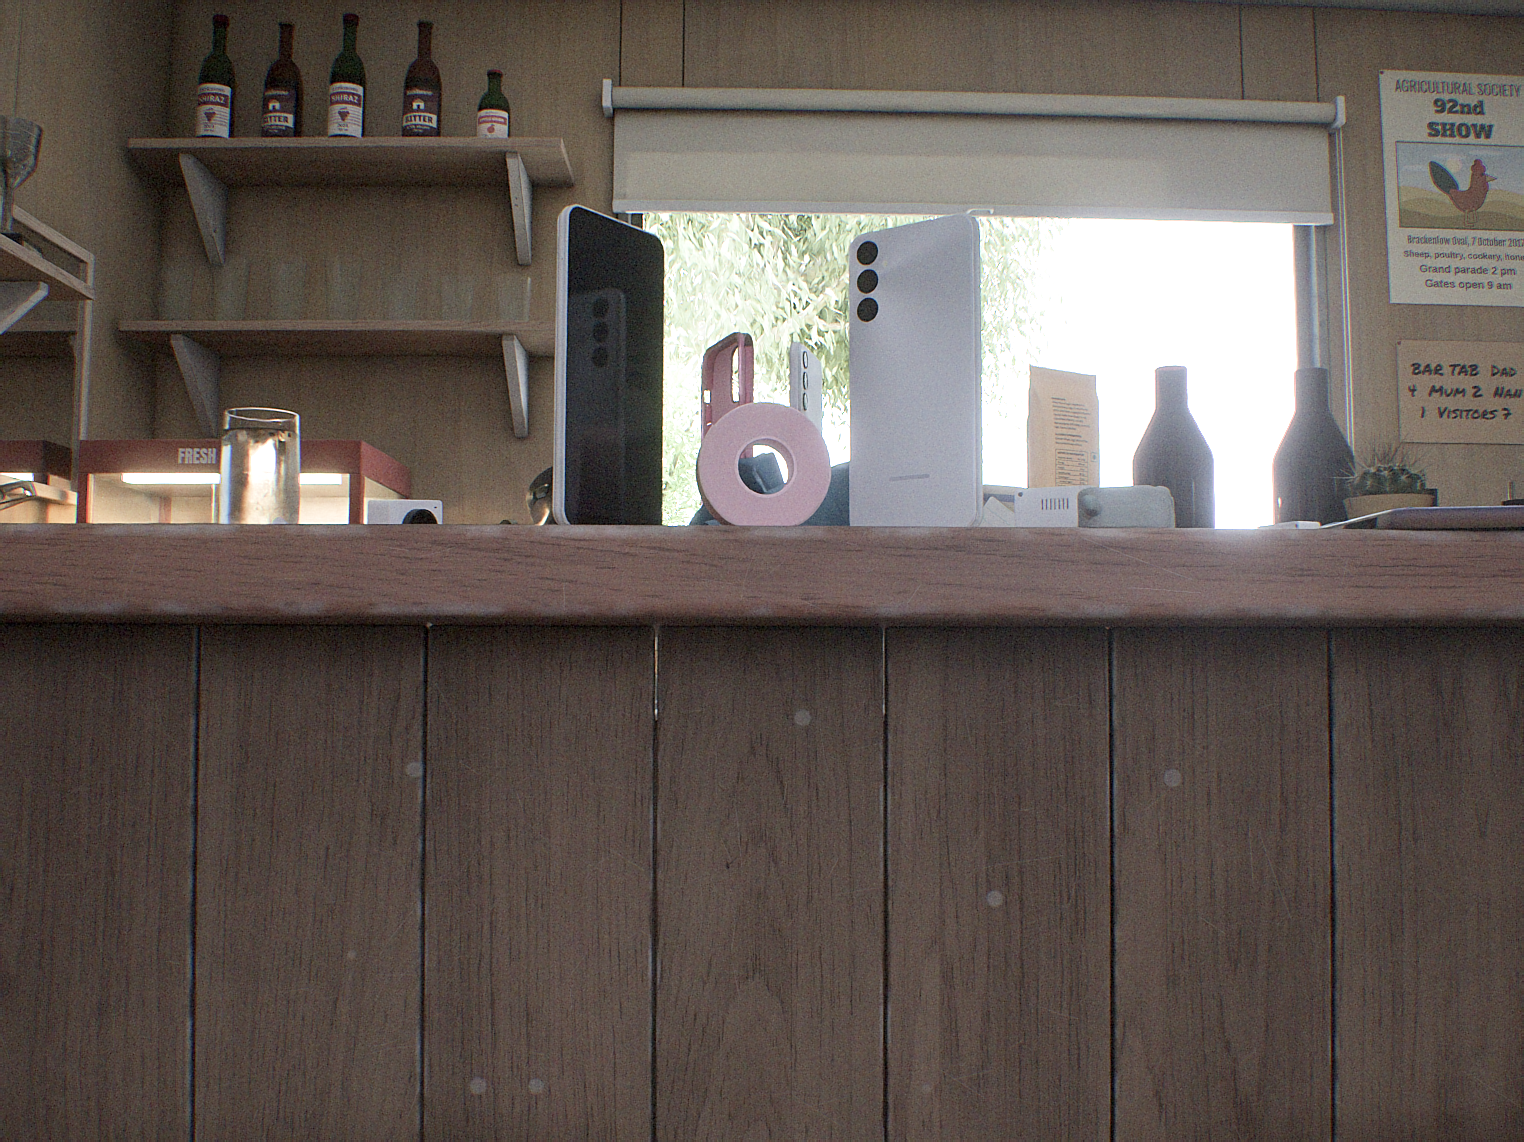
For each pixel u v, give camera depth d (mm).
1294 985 803
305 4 2772
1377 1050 802
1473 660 819
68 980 782
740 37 2793
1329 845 810
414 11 2777
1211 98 2815
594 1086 787
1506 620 674
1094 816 806
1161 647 814
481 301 2742
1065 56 2811
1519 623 735
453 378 2731
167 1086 780
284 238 2739
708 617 644
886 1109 794
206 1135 779
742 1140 788
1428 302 2799
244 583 632
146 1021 782
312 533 635
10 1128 776
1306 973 804
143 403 2651
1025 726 808
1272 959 804
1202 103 2752
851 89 2793
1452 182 2817
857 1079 792
